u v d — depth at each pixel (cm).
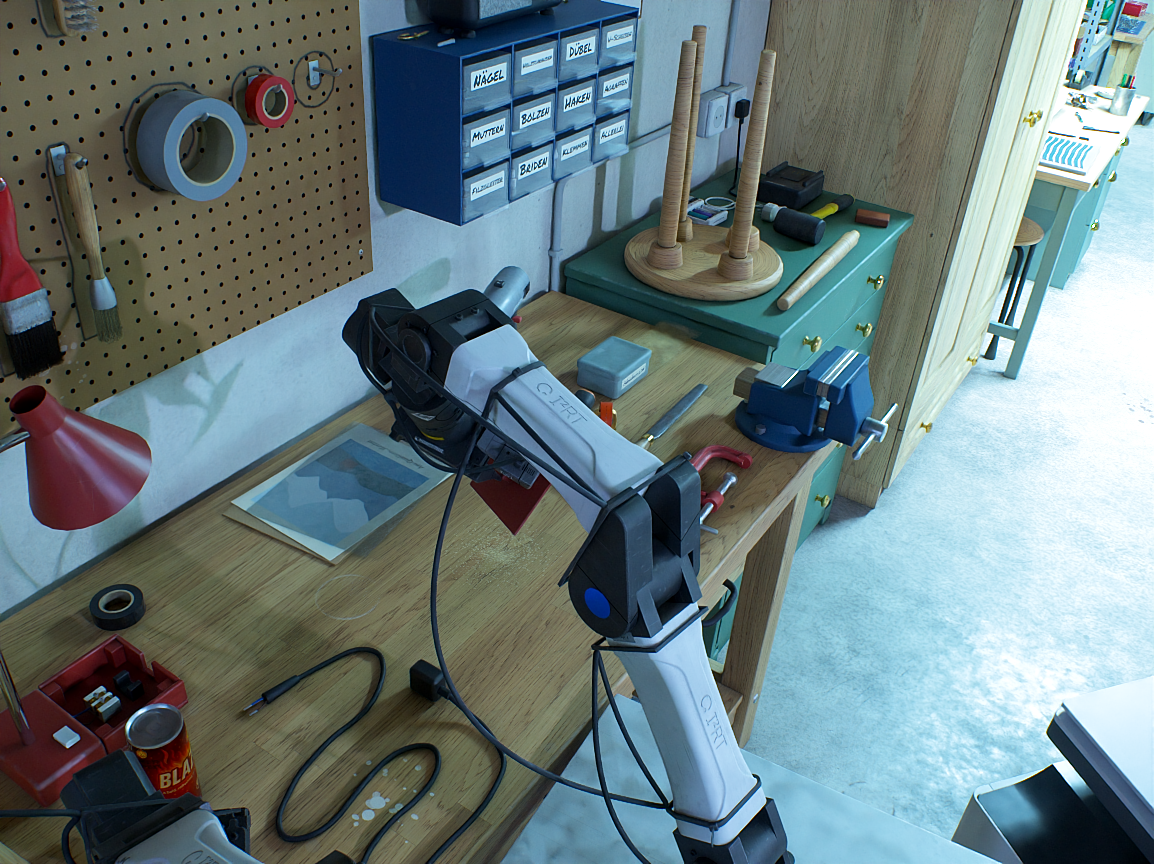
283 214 134.2
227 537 134.4
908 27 228.7
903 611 257.6
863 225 228.7
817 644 246.3
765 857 83.1
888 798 209.9
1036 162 311.4
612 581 75.0
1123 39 482.7
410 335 81.4
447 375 81.3
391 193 149.1
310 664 116.9
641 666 79.6
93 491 91.7
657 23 202.7
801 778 105.5
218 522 136.8
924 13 225.4
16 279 101.9
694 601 79.9
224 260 128.6
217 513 138.4
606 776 104.5
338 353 157.4
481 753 107.9
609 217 214.9
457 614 125.0
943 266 250.5
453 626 123.3
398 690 114.4
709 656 230.6
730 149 255.2
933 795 211.0
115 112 108.2
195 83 115.4
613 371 166.6
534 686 116.1
